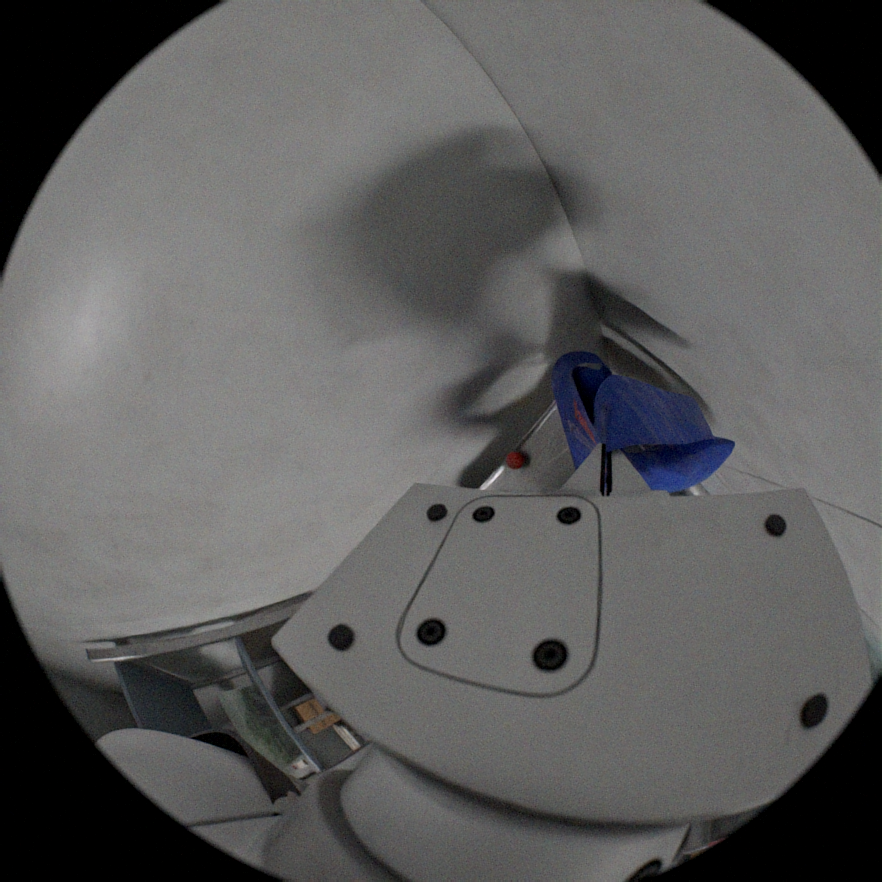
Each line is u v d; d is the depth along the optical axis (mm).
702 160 72
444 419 454
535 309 396
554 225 281
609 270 345
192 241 86
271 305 159
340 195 134
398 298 236
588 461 110
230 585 337
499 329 375
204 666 496
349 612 50
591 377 377
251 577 371
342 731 840
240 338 157
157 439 137
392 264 205
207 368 148
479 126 138
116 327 70
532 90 99
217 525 245
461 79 94
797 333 105
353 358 251
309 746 762
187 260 91
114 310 63
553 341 519
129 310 73
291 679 1143
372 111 93
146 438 127
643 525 52
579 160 162
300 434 266
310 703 908
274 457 258
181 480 176
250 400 196
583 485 94
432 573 58
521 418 716
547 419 532
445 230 209
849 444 80
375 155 123
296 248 143
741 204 75
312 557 482
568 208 261
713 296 191
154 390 118
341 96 74
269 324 168
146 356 100
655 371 605
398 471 474
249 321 154
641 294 333
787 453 231
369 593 55
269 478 271
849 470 86
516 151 173
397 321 255
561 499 69
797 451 198
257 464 245
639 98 59
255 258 127
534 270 326
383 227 174
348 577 61
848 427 77
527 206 236
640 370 723
